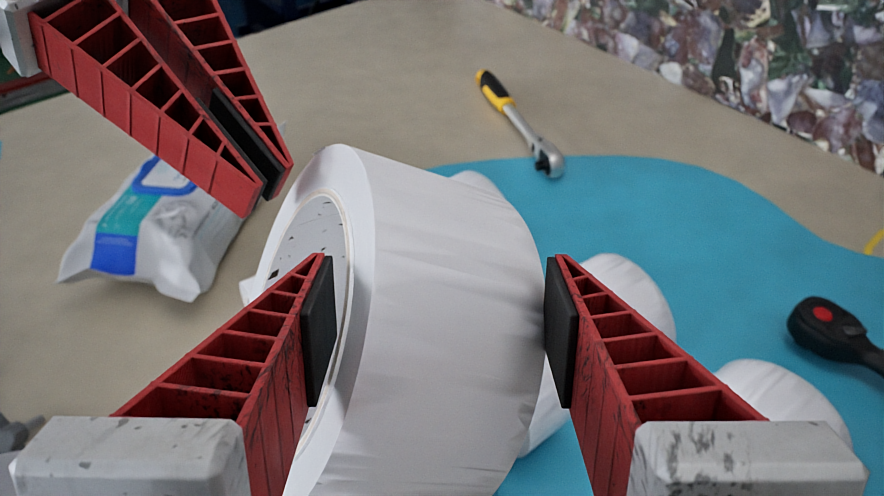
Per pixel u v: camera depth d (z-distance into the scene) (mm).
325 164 194
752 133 856
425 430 151
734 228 714
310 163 207
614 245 701
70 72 187
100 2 189
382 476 152
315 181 200
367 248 152
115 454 84
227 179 189
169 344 621
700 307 629
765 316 617
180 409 107
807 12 765
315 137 890
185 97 186
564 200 764
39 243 744
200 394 105
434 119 913
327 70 1040
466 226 168
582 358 131
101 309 660
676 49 938
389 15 1198
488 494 170
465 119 909
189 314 650
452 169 820
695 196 760
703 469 82
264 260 229
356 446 145
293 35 1149
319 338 146
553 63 1027
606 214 741
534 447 482
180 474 82
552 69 1012
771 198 751
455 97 957
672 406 105
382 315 144
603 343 120
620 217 736
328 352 158
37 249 736
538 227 729
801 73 803
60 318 652
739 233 708
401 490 158
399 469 153
